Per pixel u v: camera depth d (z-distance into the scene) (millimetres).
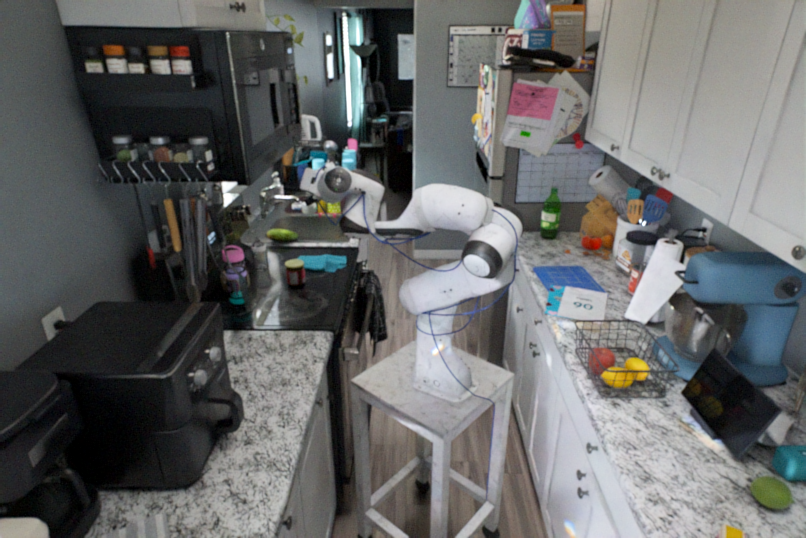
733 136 1307
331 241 2465
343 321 1928
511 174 2499
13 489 852
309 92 4394
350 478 2051
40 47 1273
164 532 1030
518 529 2084
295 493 1341
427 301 1459
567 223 2601
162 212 1865
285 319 1792
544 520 1985
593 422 1352
